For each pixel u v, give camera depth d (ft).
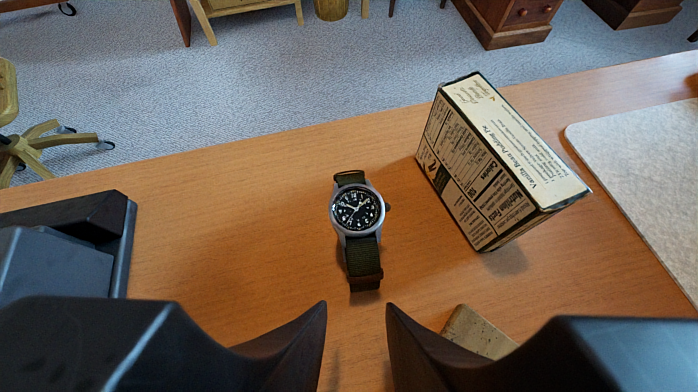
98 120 5.086
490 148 0.538
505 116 0.569
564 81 1.005
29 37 6.464
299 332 0.265
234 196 0.841
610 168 0.817
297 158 0.896
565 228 0.749
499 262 0.715
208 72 5.569
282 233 0.779
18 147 3.845
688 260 0.686
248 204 0.826
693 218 0.735
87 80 5.630
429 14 6.159
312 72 5.430
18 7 6.267
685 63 1.023
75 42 6.275
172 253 0.765
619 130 0.880
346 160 0.884
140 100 5.282
